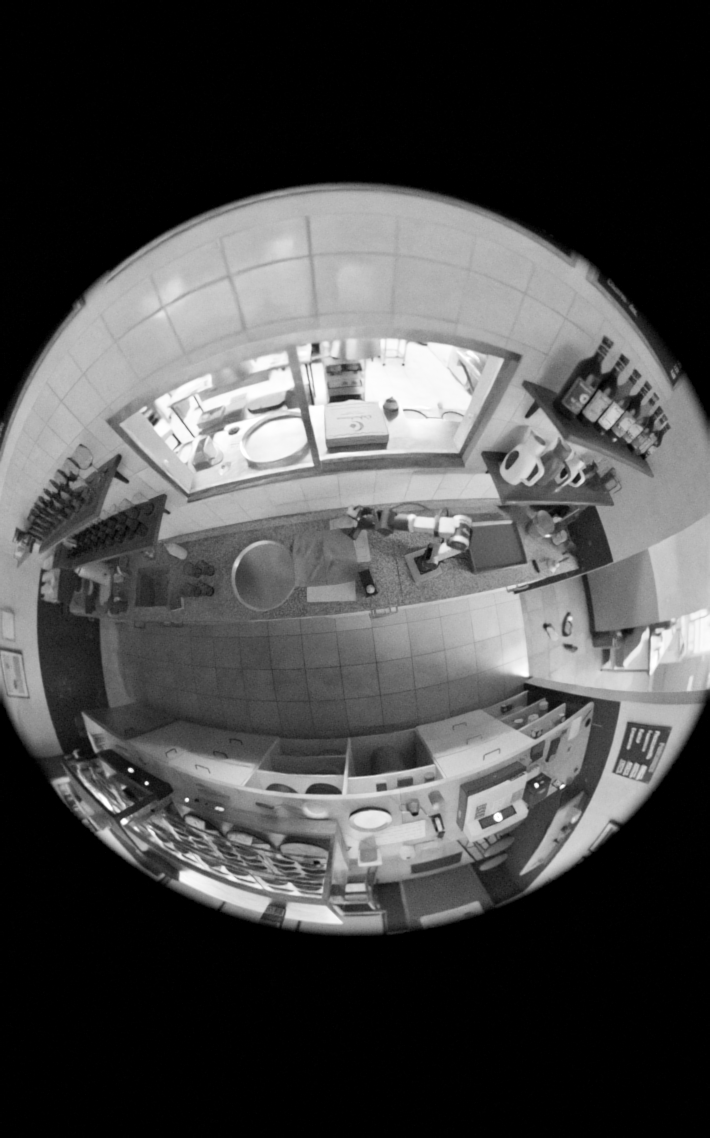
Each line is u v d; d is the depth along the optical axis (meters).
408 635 1.843
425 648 1.805
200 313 0.189
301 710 1.659
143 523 0.682
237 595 1.046
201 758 0.918
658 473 0.319
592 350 0.183
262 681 1.732
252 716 1.626
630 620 1.090
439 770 0.859
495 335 0.291
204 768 0.809
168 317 0.158
